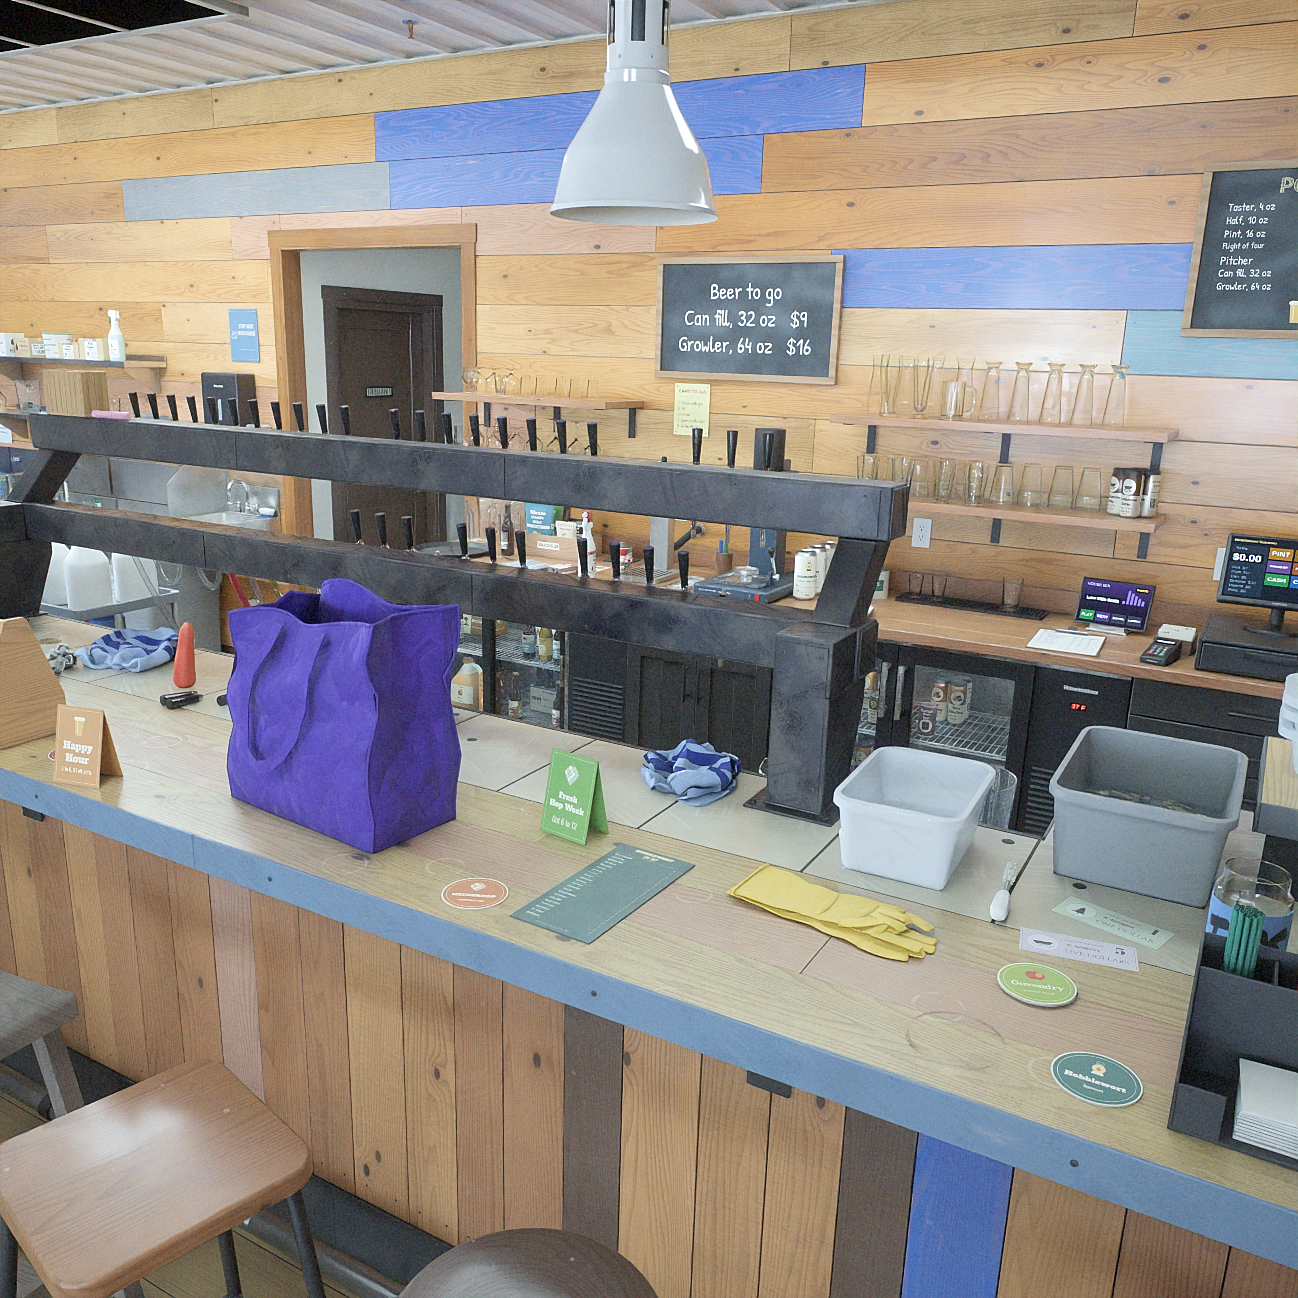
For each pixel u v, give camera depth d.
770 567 4.517
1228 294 3.765
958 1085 1.272
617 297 4.936
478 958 1.580
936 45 4.072
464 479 2.531
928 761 1.950
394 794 1.817
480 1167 2.078
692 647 2.188
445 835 1.880
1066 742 3.765
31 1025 1.841
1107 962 1.541
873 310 4.391
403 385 6.930
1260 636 3.544
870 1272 1.691
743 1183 1.776
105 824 1.972
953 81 4.070
